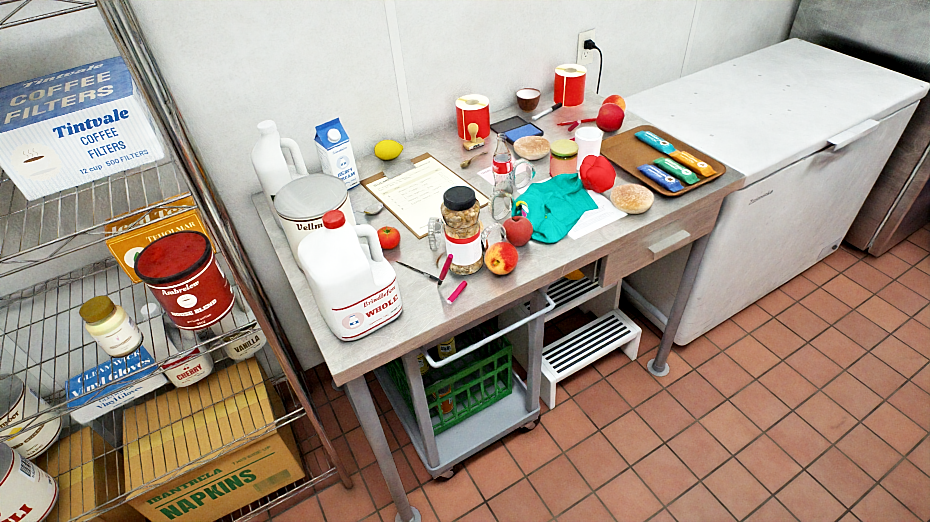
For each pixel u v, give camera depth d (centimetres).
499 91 165.3
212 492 141.2
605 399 189.1
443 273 104.3
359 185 142.1
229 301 112.1
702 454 171.3
